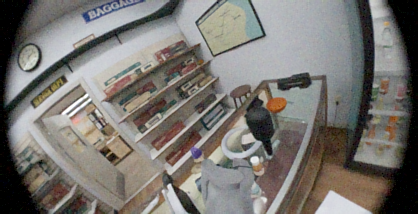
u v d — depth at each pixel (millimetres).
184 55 2204
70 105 3370
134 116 1751
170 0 1510
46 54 939
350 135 676
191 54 2287
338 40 700
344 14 556
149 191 1713
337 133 1030
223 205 110
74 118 4985
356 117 530
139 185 1941
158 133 1980
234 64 1789
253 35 1276
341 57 750
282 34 1046
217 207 109
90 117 2959
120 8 1489
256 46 1348
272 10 960
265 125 343
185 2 1616
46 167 891
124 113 1661
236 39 1474
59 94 1097
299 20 850
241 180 145
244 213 98
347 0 380
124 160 3201
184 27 2026
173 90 2116
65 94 1158
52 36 955
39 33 817
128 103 1496
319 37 809
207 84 2180
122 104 1561
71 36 1132
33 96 861
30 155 736
